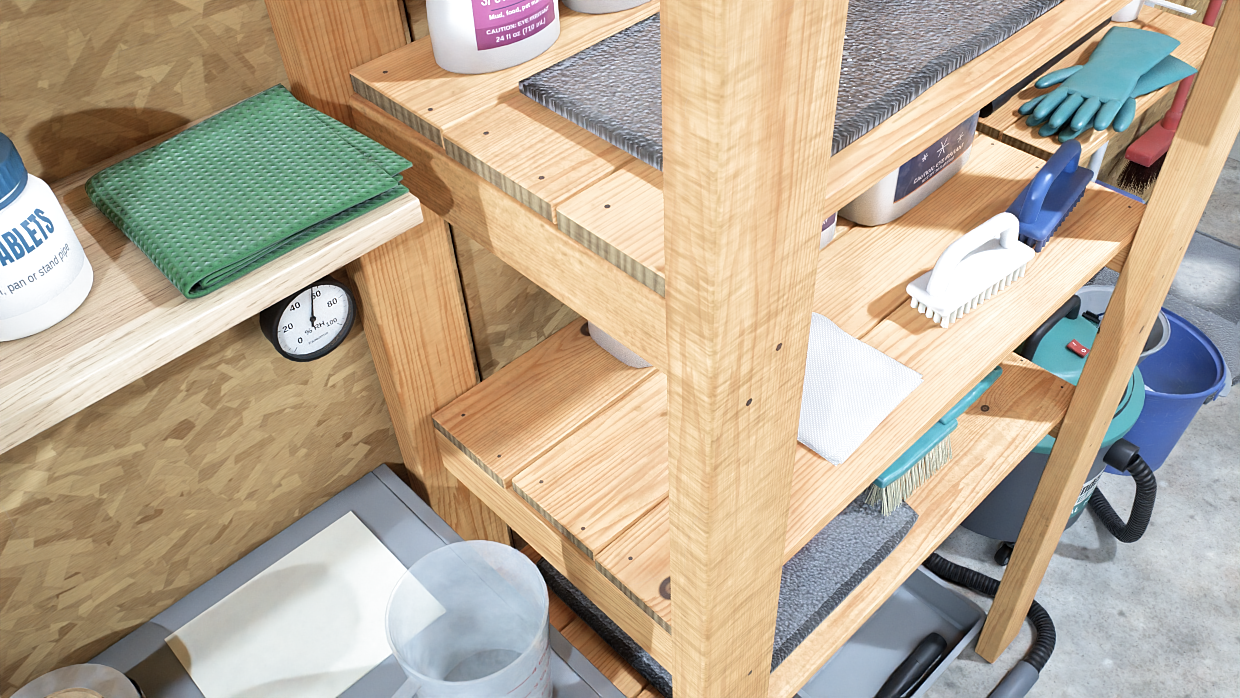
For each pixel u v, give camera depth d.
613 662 1.167
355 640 0.930
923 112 0.692
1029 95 1.566
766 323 0.565
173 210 0.645
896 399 1.011
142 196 0.657
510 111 0.716
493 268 1.053
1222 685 1.785
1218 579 1.932
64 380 0.559
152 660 0.927
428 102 0.728
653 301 0.605
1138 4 1.686
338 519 1.027
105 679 0.844
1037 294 1.117
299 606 0.958
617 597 0.905
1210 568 1.950
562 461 0.980
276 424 0.950
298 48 0.735
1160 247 1.170
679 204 0.493
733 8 0.410
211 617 0.954
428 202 0.768
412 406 1.009
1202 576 1.938
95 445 0.825
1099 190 1.243
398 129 0.744
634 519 0.930
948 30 0.747
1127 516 2.041
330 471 1.032
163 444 0.871
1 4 0.625
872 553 1.242
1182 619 1.877
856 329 1.091
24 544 0.824
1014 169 1.282
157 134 0.734
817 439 0.977
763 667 0.876
